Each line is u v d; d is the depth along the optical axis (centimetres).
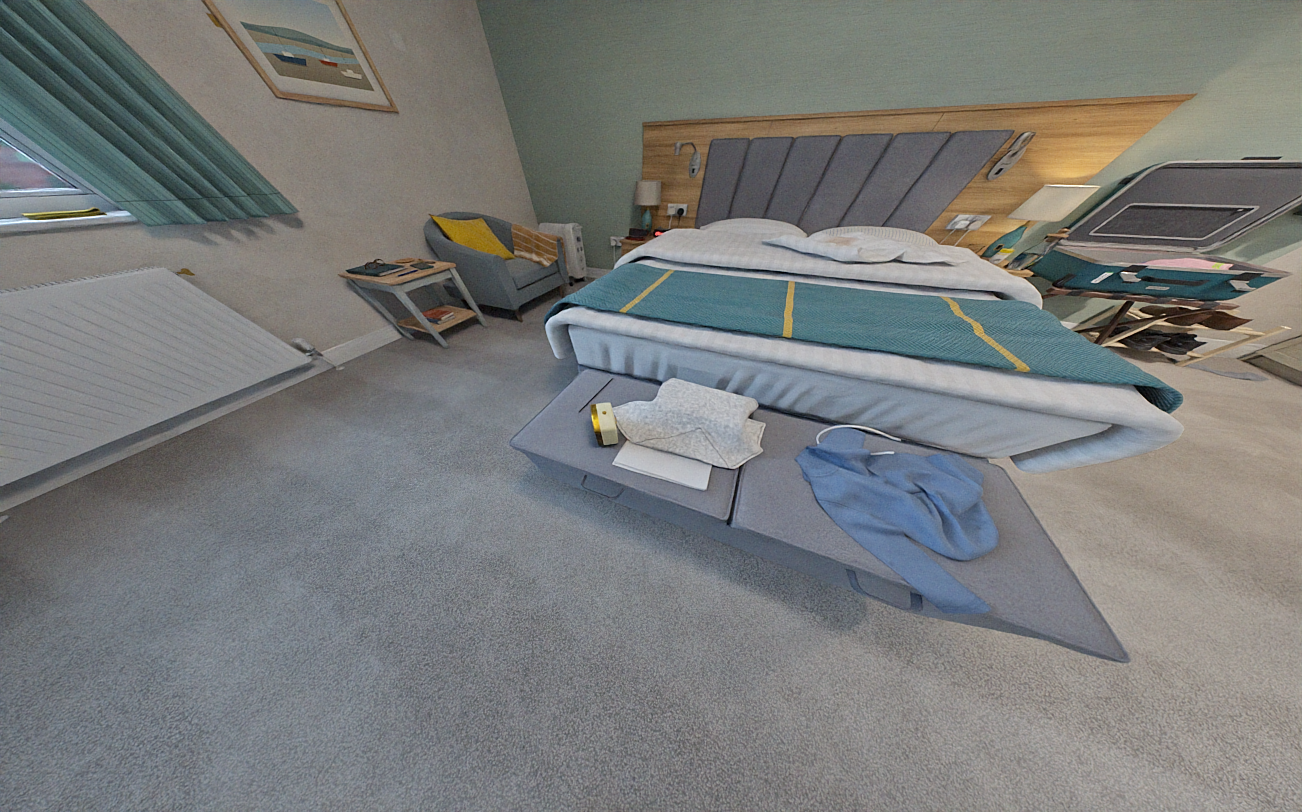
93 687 60.6
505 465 105.0
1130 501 92.8
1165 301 122.4
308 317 140.7
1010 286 86.4
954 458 60.6
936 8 108.8
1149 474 100.8
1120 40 101.7
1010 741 54.5
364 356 165.4
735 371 77.6
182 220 94.6
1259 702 58.2
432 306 195.4
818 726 56.0
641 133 173.0
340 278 145.9
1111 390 53.3
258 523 88.3
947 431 68.3
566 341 101.3
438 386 142.7
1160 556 79.8
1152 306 151.1
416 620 69.3
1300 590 73.4
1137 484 97.7
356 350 163.6
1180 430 48.4
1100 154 120.5
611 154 187.9
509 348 171.9
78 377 90.1
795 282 97.5
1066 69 109.5
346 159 131.4
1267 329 147.0
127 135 80.7
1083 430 55.8
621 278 98.1
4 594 73.9
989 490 54.8
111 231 90.8
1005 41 109.3
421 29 137.0
